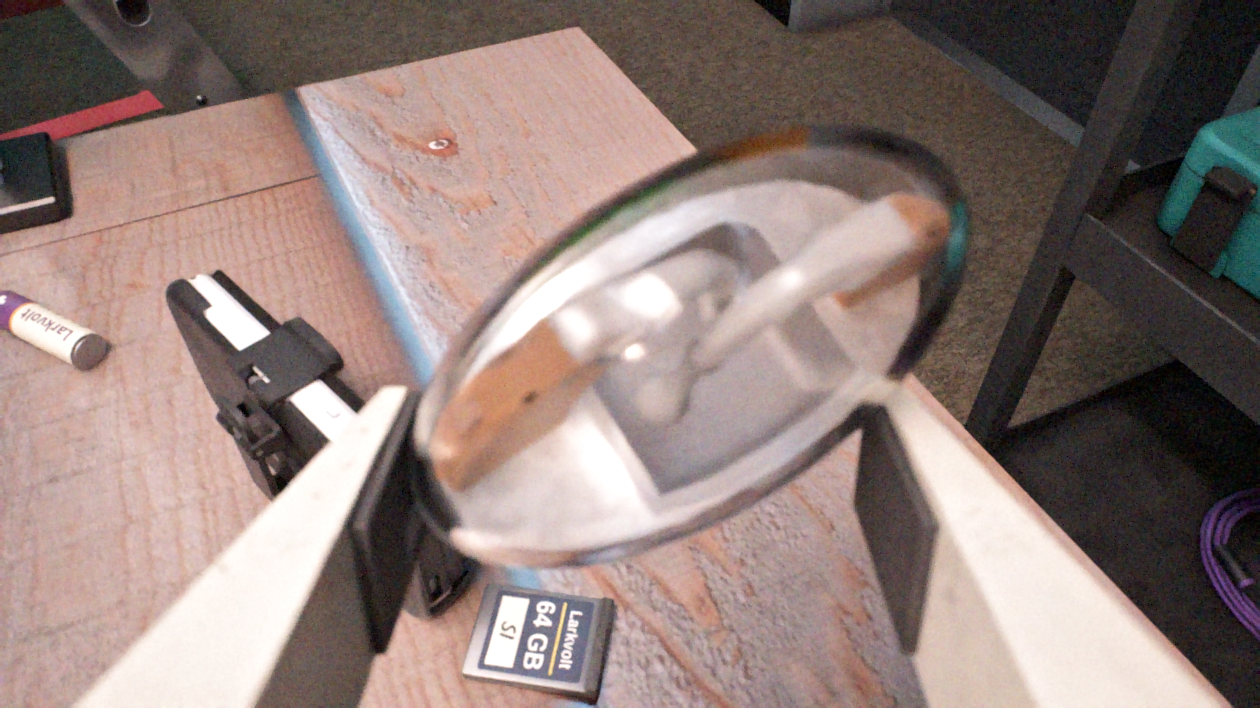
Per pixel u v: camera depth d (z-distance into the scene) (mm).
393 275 399
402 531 128
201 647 90
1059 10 2241
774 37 2131
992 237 1640
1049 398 1381
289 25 2137
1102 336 1472
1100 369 1423
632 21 2175
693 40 2117
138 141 466
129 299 387
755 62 2052
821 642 285
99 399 349
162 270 399
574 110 491
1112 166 747
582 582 298
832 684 276
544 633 281
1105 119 727
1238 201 707
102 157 456
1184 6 654
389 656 280
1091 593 97
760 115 1904
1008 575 99
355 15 2175
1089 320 1497
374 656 121
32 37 2080
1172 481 1041
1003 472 331
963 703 103
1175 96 1975
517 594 290
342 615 109
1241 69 2056
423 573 267
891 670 280
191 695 85
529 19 2175
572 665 275
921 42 2124
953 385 1396
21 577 297
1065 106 1942
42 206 413
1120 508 1015
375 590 115
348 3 2216
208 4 2201
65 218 423
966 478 116
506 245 414
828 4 2127
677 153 465
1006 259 1599
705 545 309
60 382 354
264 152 461
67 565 300
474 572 291
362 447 124
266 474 279
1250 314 729
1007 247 1622
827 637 287
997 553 103
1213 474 1049
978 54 2089
